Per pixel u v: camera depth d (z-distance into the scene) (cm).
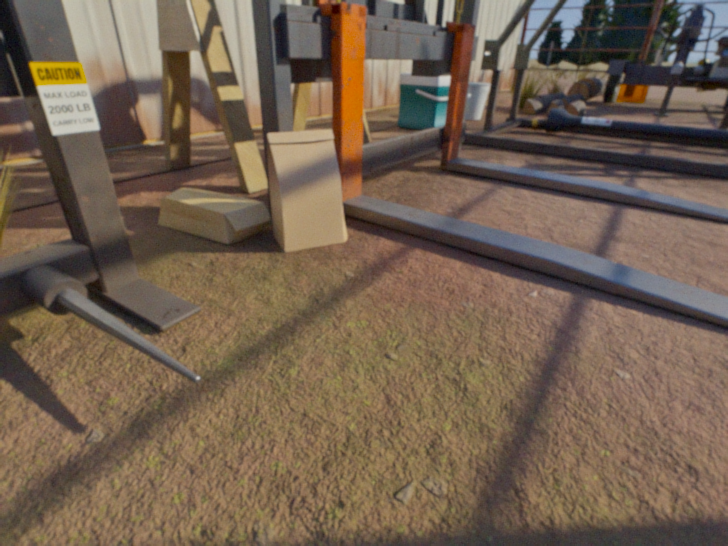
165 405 54.5
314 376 60.0
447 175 164.2
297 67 104.1
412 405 55.5
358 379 59.7
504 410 55.0
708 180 166.4
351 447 49.3
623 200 135.1
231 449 48.7
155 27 192.0
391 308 76.7
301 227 96.3
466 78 158.3
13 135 160.9
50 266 66.9
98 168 69.3
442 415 54.0
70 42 61.2
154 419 52.4
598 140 244.9
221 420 52.5
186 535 39.9
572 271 85.3
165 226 110.0
